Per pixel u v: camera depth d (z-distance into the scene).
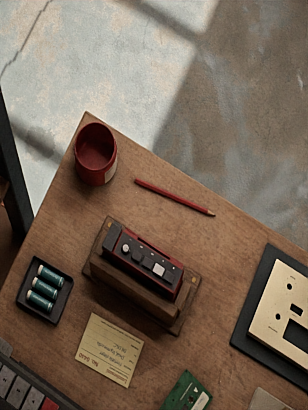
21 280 1.617
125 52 2.666
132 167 1.676
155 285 1.529
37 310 1.602
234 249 1.641
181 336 1.599
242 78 2.655
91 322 1.599
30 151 2.581
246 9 2.712
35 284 1.599
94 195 1.660
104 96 2.629
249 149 2.599
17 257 1.627
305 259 1.640
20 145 2.585
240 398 1.574
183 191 1.666
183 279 1.594
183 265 1.542
